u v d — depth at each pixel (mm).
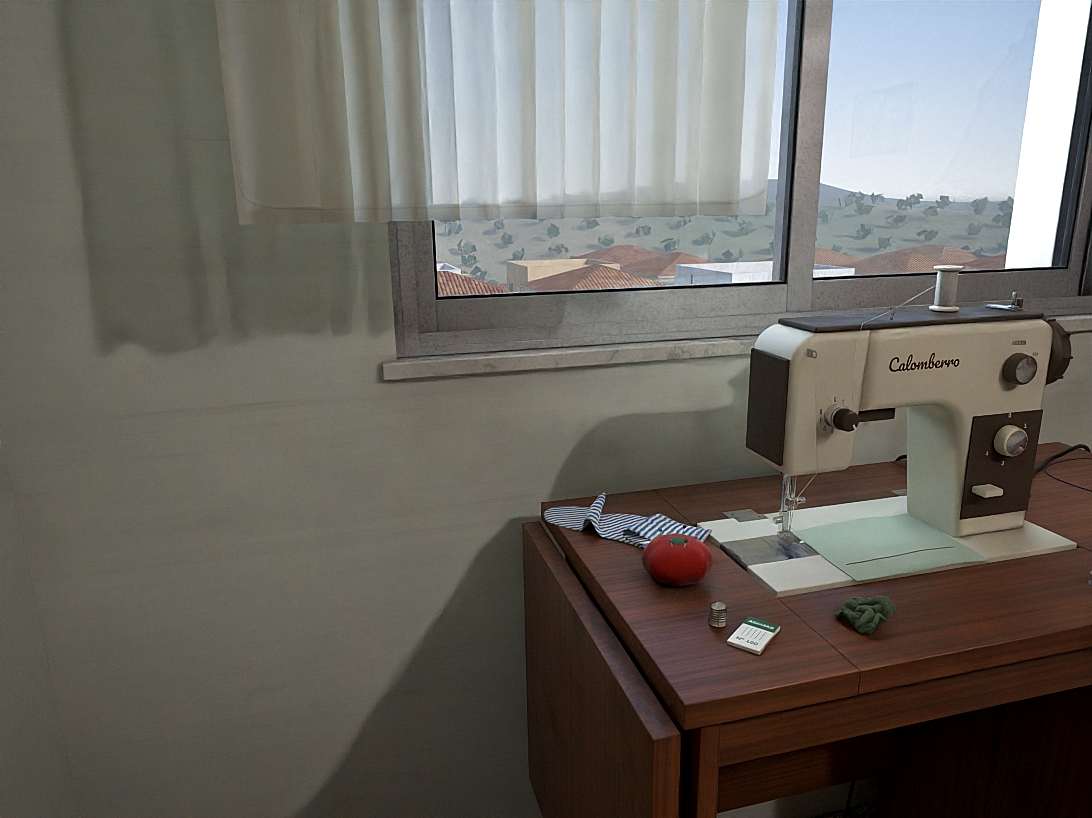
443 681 1089
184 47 815
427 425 990
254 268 888
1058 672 740
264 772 1049
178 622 966
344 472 976
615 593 754
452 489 1021
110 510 911
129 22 797
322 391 943
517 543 1066
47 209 818
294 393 935
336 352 936
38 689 901
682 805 684
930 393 790
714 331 1089
